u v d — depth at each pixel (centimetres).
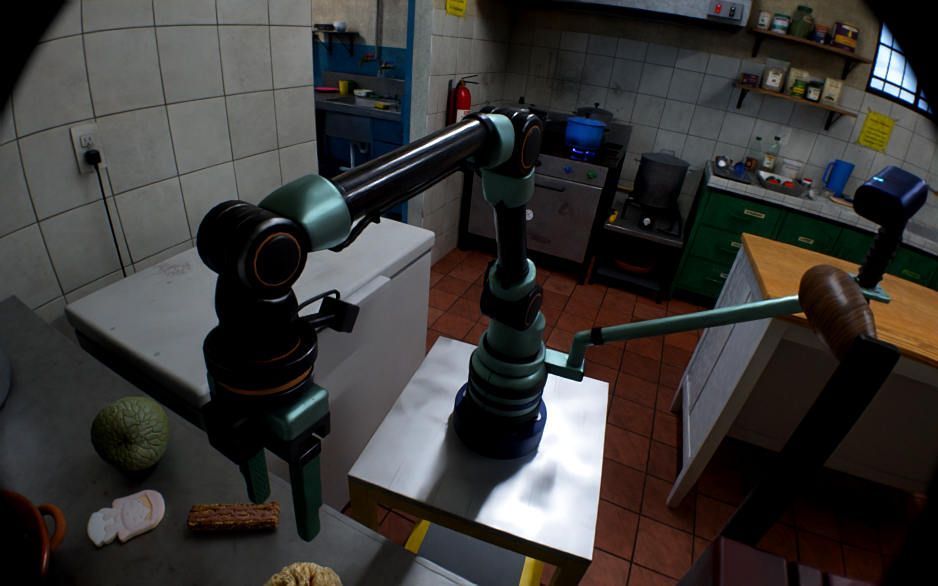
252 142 142.0
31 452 55.1
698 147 292.1
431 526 120.2
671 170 261.1
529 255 338.1
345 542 52.5
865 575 133.7
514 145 42.1
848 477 175.2
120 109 99.7
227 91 126.8
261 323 24.4
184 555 48.0
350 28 358.7
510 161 43.2
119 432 52.2
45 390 65.6
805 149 263.0
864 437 145.8
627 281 294.9
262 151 147.1
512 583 108.6
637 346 248.0
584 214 279.7
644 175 271.6
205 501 54.5
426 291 153.1
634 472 173.0
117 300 94.7
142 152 109.1
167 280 103.9
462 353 101.0
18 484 50.1
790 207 238.9
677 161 263.6
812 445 16.9
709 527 153.2
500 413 73.8
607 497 162.1
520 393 70.8
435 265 308.8
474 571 110.5
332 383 115.0
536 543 64.2
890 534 148.1
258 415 27.2
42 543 39.4
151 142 110.5
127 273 115.5
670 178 263.7
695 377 177.4
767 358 118.6
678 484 152.3
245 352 25.4
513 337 67.7
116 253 110.8
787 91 246.8
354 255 124.3
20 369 68.4
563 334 251.3
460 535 118.8
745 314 60.0
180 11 104.3
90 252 104.0
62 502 50.1
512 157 42.8
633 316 275.9
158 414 56.9
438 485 71.2
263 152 147.8
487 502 69.3
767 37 243.2
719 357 152.9
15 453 54.2
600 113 278.8
